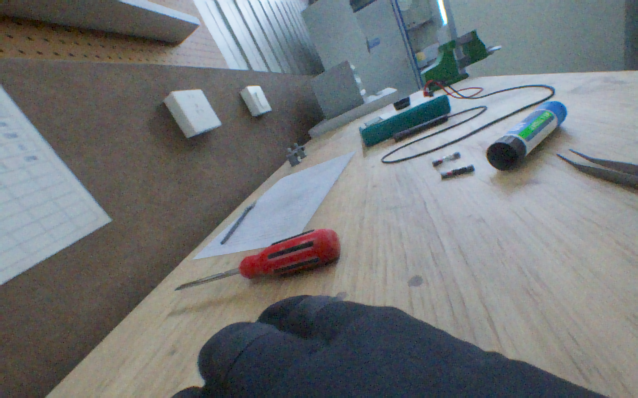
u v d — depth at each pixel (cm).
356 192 28.5
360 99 107.5
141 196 33.9
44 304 21.2
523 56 141.3
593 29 126.7
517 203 14.4
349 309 7.9
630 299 7.4
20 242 20.8
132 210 32.1
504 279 10.6
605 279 8.4
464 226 15.0
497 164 18.9
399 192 23.4
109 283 27.0
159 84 42.5
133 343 20.6
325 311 8.1
